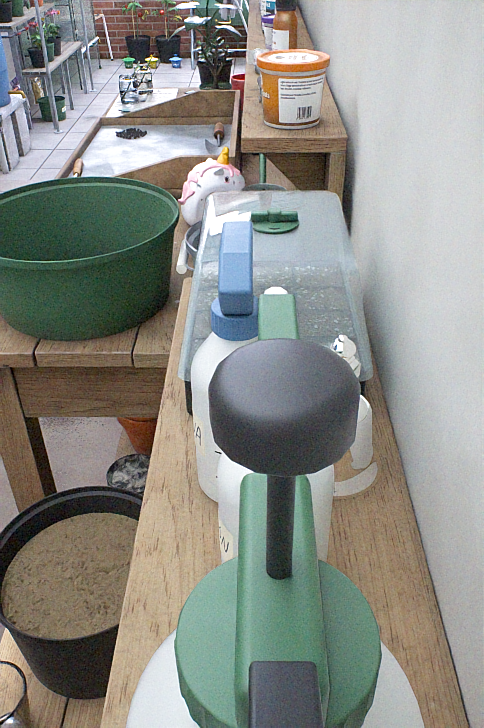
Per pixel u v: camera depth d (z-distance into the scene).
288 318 0.355
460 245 0.406
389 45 0.622
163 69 6.707
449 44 0.429
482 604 0.367
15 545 1.004
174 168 1.436
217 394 0.156
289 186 1.544
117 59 7.152
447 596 0.435
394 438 0.590
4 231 1.131
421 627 0.438
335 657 0.207
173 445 0.586
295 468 0.153
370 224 0.726
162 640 0.432
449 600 0.430
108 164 1.673
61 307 0.969
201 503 0.530
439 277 0.453
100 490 1.057
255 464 0.154
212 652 0.209
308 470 0.154
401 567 0.477
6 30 4.626
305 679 0.165
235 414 0.150
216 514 0.520
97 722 0.936
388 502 0.528
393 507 0.523
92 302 0.972
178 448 0.583
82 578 0.964
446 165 0.436
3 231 1.130
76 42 5.687
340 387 0.154
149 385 1.068
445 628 0.439
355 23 0.834
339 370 0.159
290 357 0.162
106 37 7.057
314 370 0.158
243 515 0.224
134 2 6.527
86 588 0.953
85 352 0.992
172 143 1.808
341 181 0.828
